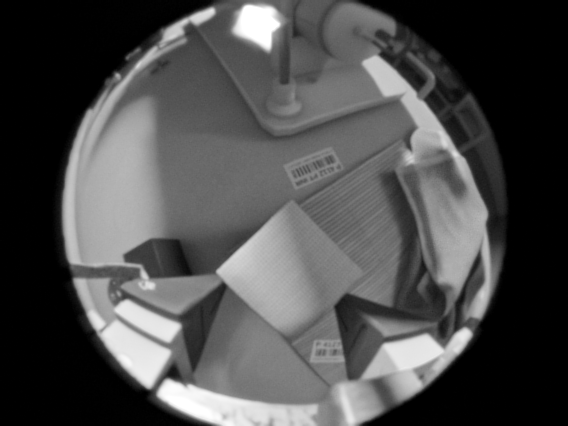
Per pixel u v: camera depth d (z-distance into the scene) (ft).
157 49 0.670
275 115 0.457
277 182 0.504
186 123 0.535
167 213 0.481
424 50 2.762
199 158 0.512
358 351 0.177
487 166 3.064
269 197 0.496
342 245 0.466
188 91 0.563
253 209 0.490
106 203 0.479
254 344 0.426
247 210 0.489
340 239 0.468
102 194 0.485
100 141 0.529
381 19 0.192
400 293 0.436
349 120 0.548
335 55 0.343
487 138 2.499
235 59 0.518
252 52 0.527
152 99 0.561
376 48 0.327
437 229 0.453
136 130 0.533
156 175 0.501
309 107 0.477
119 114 0.554
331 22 0.227
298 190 0.501
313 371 0.412
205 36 0.570
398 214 0.484
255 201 0.493
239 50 0.530
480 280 0.386
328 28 0.247
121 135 0.530
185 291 0.181
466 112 2.417
